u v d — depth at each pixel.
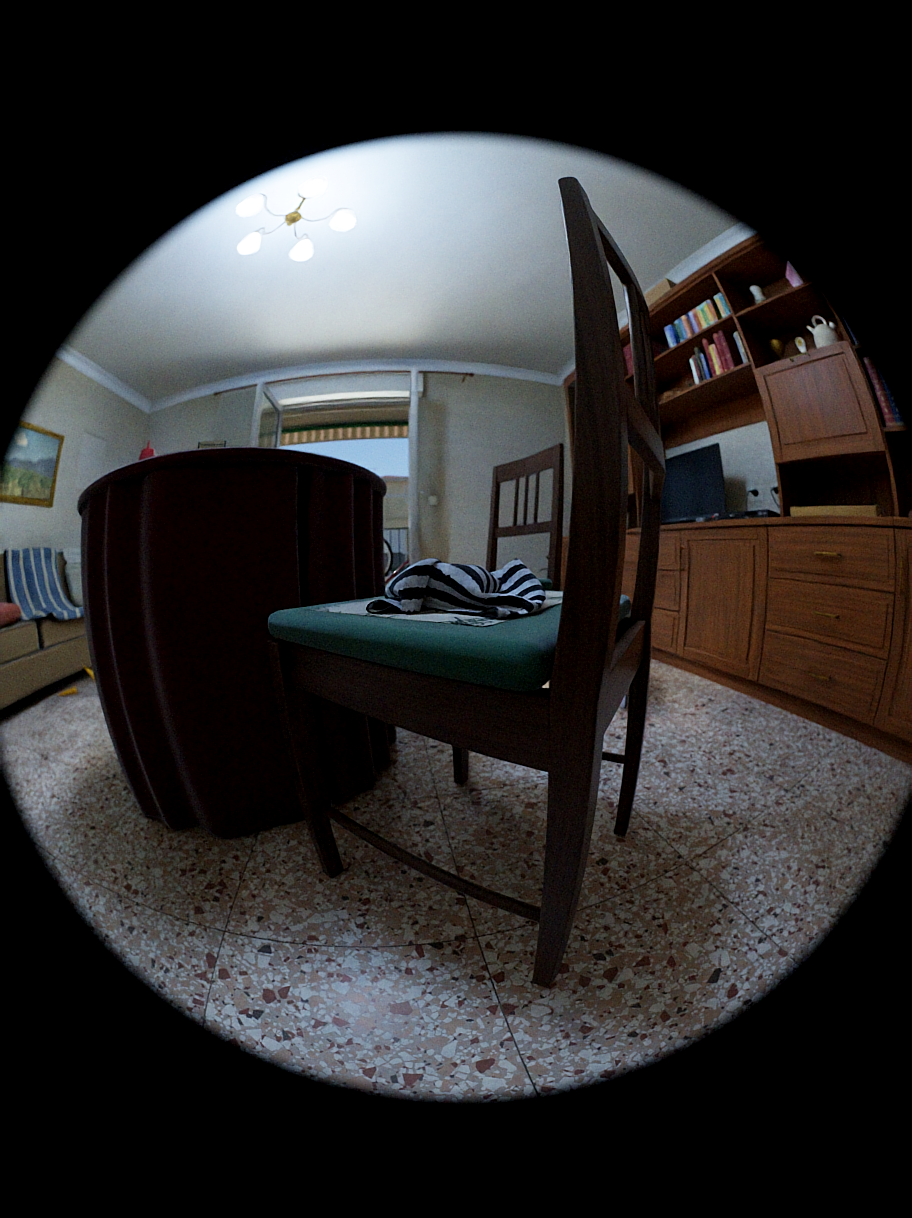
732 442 1.392
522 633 0.259
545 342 2.477
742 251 0.515
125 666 0.441
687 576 1.448
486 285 1.722
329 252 1.201
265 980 0.234
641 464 1.930
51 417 0.890
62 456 1.197
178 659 0.469
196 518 0.472
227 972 0.221
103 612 0.439
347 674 0.357
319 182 0.468
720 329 0.989
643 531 0.500
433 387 2.969
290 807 0.610
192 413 2.480
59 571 1.264
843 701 0.629
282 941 0.320
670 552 1.546
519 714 0.248
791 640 0.885
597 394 0.182
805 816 0.421
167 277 0.792
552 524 1.121
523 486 3.282
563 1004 0.233
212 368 2.154
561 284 1.634
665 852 0.493
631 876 0.457
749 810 0.526
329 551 0.682
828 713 0.717
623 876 0.462
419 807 0.718
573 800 0.229
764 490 1.258
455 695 0.279
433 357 2.794
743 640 1.130
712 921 0.297
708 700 1.162
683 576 1.475
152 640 0.455
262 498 0.535
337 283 1.543
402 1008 0.239
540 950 0.264
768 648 0.994
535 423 3.213
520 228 1.103
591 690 0.214
